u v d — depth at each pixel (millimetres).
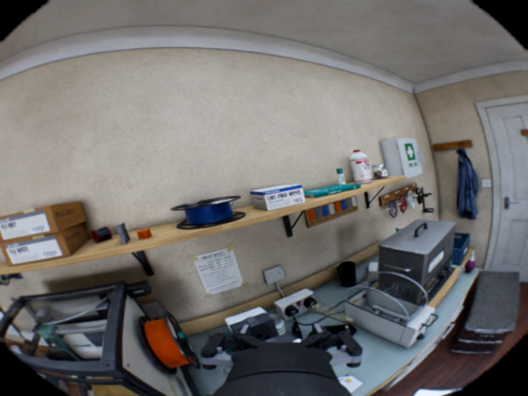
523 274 811
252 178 791
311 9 531
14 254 271
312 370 77
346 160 1023
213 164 726
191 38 642
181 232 486
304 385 56
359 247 1074
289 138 868
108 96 551
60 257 338
